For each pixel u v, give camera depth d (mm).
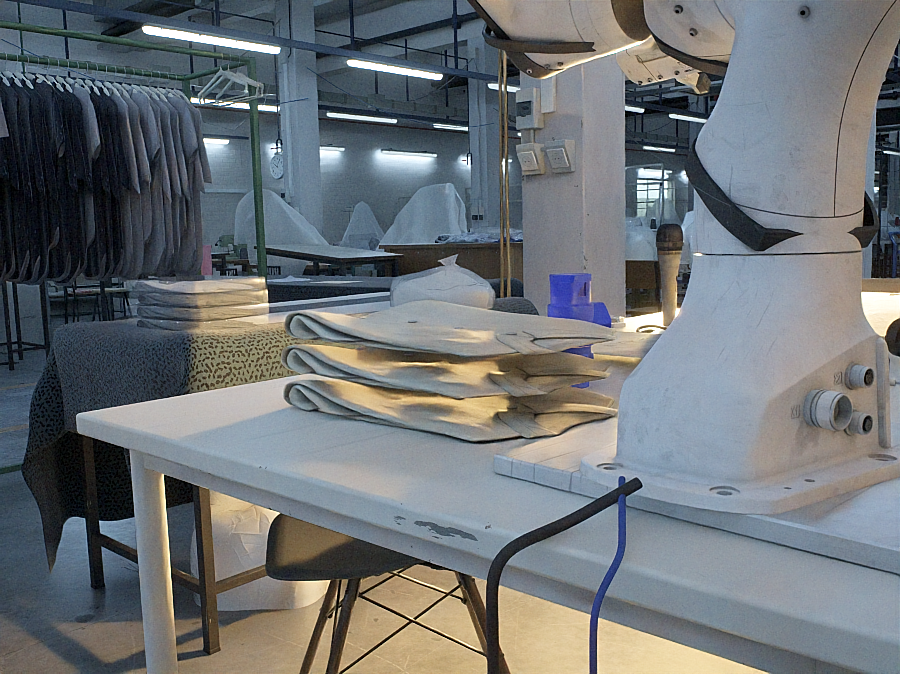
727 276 566
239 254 11468
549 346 758
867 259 6493
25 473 2366
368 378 810
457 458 670
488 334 808
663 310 1515
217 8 8636
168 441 763
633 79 1091
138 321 2390
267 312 2818
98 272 3971
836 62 510
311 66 10653
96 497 2564
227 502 2510
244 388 1010
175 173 4052
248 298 2389
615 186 3836
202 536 2117
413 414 786
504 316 929
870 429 541
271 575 1532
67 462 2666
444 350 728
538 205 3828
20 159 3561
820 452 533
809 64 513
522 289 4271
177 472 836
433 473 630
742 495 484
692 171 591
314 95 10716
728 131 555
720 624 416
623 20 843
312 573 1497
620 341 1190
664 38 649
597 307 953
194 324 2407
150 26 8097
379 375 789
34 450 2412
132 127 3978
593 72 3653
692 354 540
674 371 538
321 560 1616
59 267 3847
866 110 539
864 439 560
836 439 542
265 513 2422
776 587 415
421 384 751
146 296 2372
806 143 533
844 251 551
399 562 1580
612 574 438
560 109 3694
